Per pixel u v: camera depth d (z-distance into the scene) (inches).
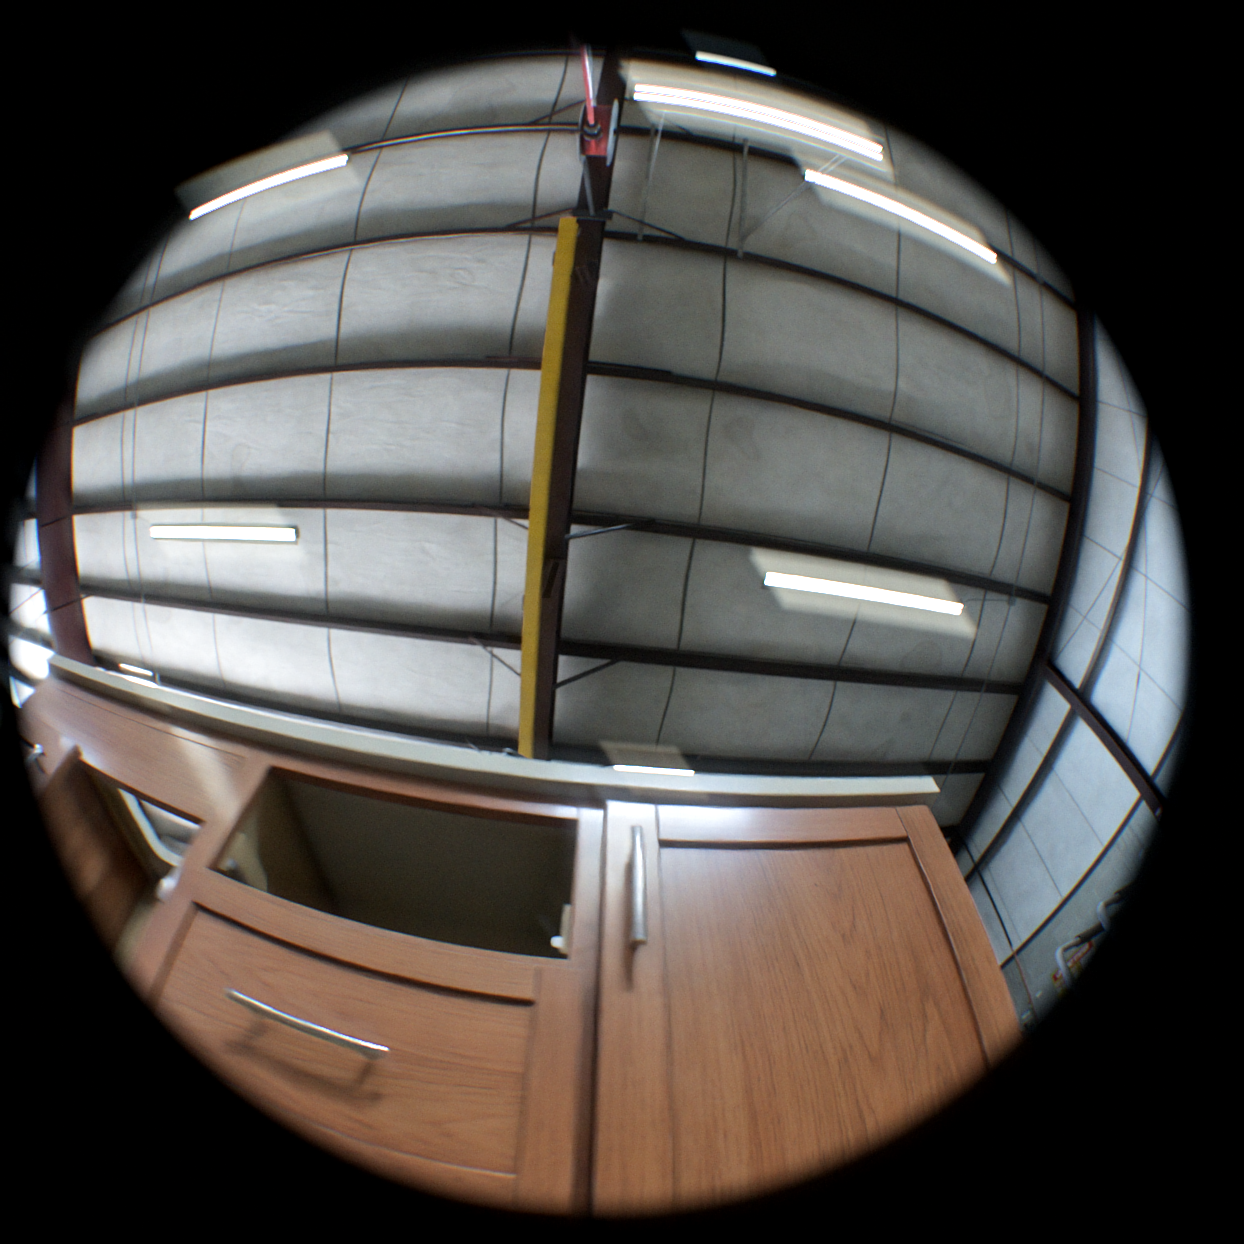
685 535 191.30
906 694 221.95
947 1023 11.60
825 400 177.14
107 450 175.83
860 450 182.02
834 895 17.94
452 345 172.34
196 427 177.93
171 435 177.65
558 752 228.52
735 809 21.91
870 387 172.78
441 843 25.03
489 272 160.77
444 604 208.92
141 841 29.83
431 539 198.81
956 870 18.22
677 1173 8.05
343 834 25.35
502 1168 7.92
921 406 174.16
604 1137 9.14
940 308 156.46
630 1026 12.80
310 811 24.72
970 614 206.43
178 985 9.88
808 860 19.67
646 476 189.18
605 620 210.21
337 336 167.72
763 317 164.78
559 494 155.96
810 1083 10.66
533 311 166.89
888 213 140.54
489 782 22.86
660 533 191.40
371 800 23.89
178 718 22.49
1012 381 164.03
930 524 191.93
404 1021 12.03
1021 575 198.17
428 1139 8.38
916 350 164.96
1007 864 202.24
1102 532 159.97
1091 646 168.74
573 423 148.26
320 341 168.02
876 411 177.14
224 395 173.47
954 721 227.37
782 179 139.56
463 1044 11.74
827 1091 10.25
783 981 14.52
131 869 29.16
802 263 155.97
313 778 21.62
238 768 20.69
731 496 191.34
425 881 26.74
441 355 174.02
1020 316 150.16
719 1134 9.30
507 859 25.33
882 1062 10.84
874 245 147.57
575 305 134.93
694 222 151.59
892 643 211.94
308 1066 9.46
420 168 139.38
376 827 24.82
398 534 198.32
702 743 230.83
